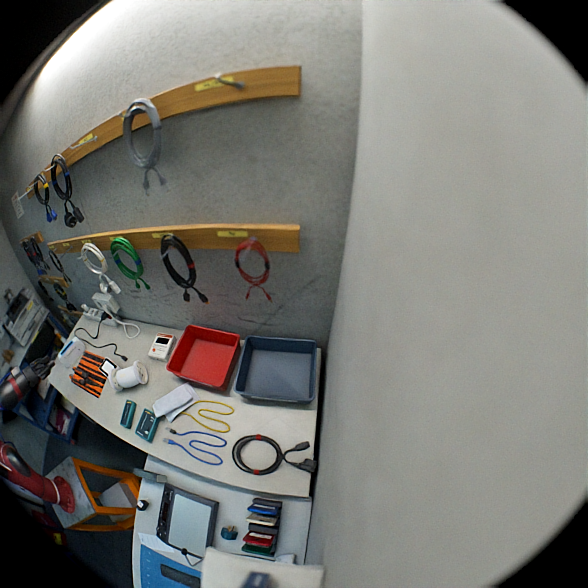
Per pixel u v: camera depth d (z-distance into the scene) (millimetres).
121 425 502
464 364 61
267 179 394
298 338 761
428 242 98
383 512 81
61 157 256
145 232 475
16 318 557
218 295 648
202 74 236
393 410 117
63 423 836
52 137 228
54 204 410
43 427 565
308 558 266
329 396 511
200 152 355
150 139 323
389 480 92
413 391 97
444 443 59
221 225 463
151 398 600
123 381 563
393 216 154
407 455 83
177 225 477
